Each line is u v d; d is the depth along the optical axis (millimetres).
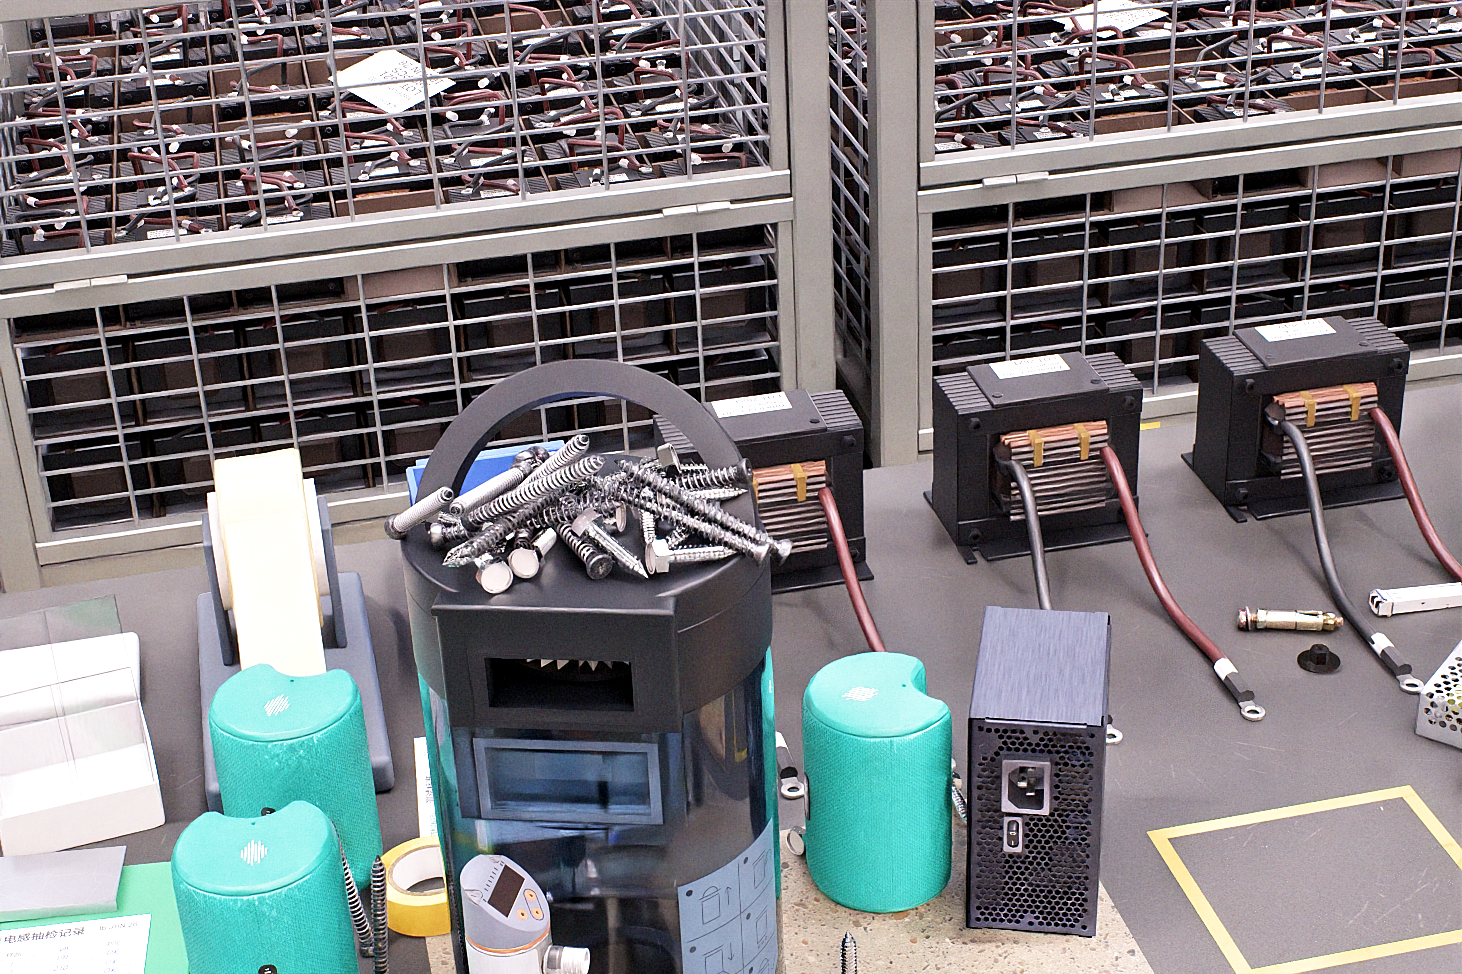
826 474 1431
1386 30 3313
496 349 2892
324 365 2922
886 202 2867
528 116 3145
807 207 2880
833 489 1425
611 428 2978
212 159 3047
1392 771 1259
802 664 1375
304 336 2916
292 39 3483
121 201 2929
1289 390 1484
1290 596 1419
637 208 2831
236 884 1034
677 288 2995
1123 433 1473
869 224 2925
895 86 2799
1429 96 2993
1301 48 3260
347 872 1141
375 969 1119
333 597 1352
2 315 2717
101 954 1163
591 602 937
